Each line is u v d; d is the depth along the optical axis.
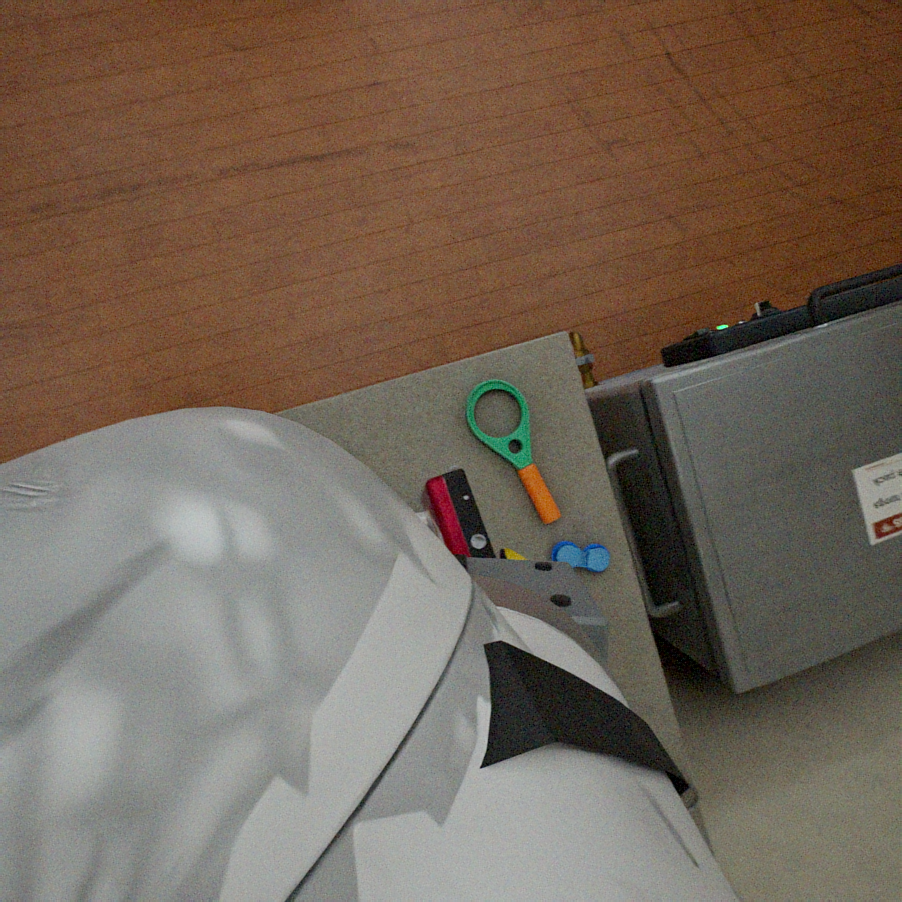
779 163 1.541
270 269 1.336
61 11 1.250
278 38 1.326
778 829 0.601
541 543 0.523
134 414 1.295
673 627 0.748
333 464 0.057
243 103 1.317
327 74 1.346
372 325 1.377
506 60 1.414
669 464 0.623
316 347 1.357
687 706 0.855
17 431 1.256
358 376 1.374
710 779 0.698
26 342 1.255
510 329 1.432
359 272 1.369
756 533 0.628
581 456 0.527
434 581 0.053
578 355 1.065
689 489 0.616
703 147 1.504
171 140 1.294
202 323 1.314
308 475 0.052
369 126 1.364
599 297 1.467
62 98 1.255
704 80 1.501
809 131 1.554
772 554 0.632
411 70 1.377
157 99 1.287
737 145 1.520
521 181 1.427
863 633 0.656
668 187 1.491
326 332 1.360
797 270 1.557
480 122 1.407
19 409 1.256
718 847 0.600
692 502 0.617
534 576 0.178
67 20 1.253
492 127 1.412
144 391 1.297
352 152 1.359
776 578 0.634
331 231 1.356
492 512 0.515
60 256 1.262
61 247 1.262
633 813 0.052
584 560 0.519
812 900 0.517
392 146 1.374
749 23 1.518
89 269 1.272
